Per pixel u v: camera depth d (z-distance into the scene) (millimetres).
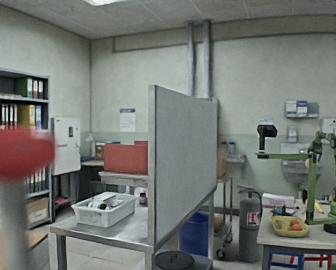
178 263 2135
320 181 3681
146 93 4653
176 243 3160
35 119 3551
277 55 3858
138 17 3991
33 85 3512
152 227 1132
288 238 1479
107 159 1243
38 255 1323
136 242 1170
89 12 3788
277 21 3840
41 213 3595
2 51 3405
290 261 2530
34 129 191
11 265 186
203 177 1856
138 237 1222
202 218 2698
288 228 1620
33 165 176
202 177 1832
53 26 4215
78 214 1386
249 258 2692
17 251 187
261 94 3955
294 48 3768
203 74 4112
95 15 3911
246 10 3677
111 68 4903
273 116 3901
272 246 1505
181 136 1430
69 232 1299
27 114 3471
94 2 3541
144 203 1729
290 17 3769
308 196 1498
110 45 4900
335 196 1511
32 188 3527
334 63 3570
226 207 4185
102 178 1227
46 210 3677
